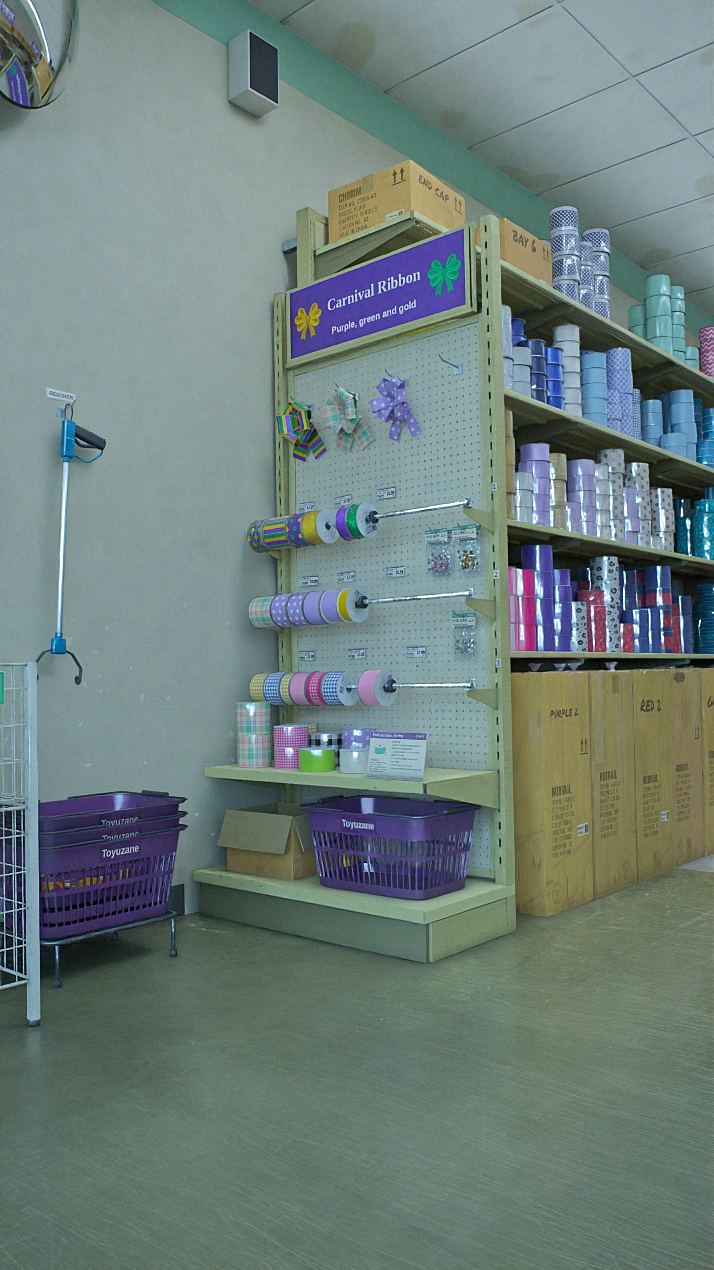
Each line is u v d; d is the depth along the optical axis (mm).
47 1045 2041
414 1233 1325
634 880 3510
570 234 4100
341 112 3908
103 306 3025
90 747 2934
